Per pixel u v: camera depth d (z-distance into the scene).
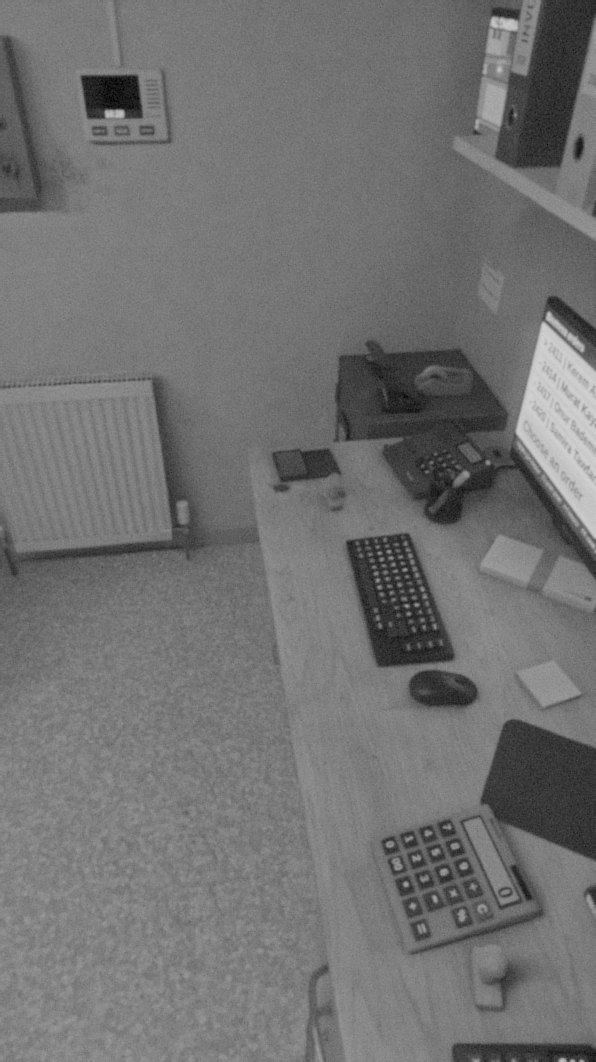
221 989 1.452
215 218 1.856
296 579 1.348
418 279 2.045
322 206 1.877
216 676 2.090
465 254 2.018
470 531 1.469
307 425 2.304
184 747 1.899
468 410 1.834
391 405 1.815
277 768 1.853
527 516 1.512
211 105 1.692
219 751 1.891
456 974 0.822
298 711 1.110
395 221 1.930
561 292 1.519
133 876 1.629
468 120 1.796
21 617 2.269
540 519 1.504
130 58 1.610
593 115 0.842
